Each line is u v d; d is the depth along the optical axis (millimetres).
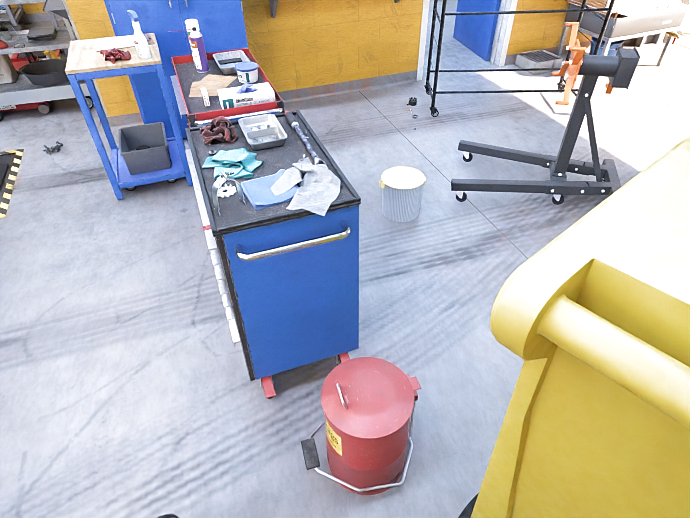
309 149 1779
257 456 1870
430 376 2131
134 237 2929
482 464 1831
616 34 4400
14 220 3081
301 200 1539
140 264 2739
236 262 1541
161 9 3269
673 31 4629
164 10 3279
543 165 3281
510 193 3214
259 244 1528
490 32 4904
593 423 915
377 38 4356
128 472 1837
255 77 2479
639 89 4435
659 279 709
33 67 4322
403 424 1517
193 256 2784
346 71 4444
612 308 766
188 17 3350
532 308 708
